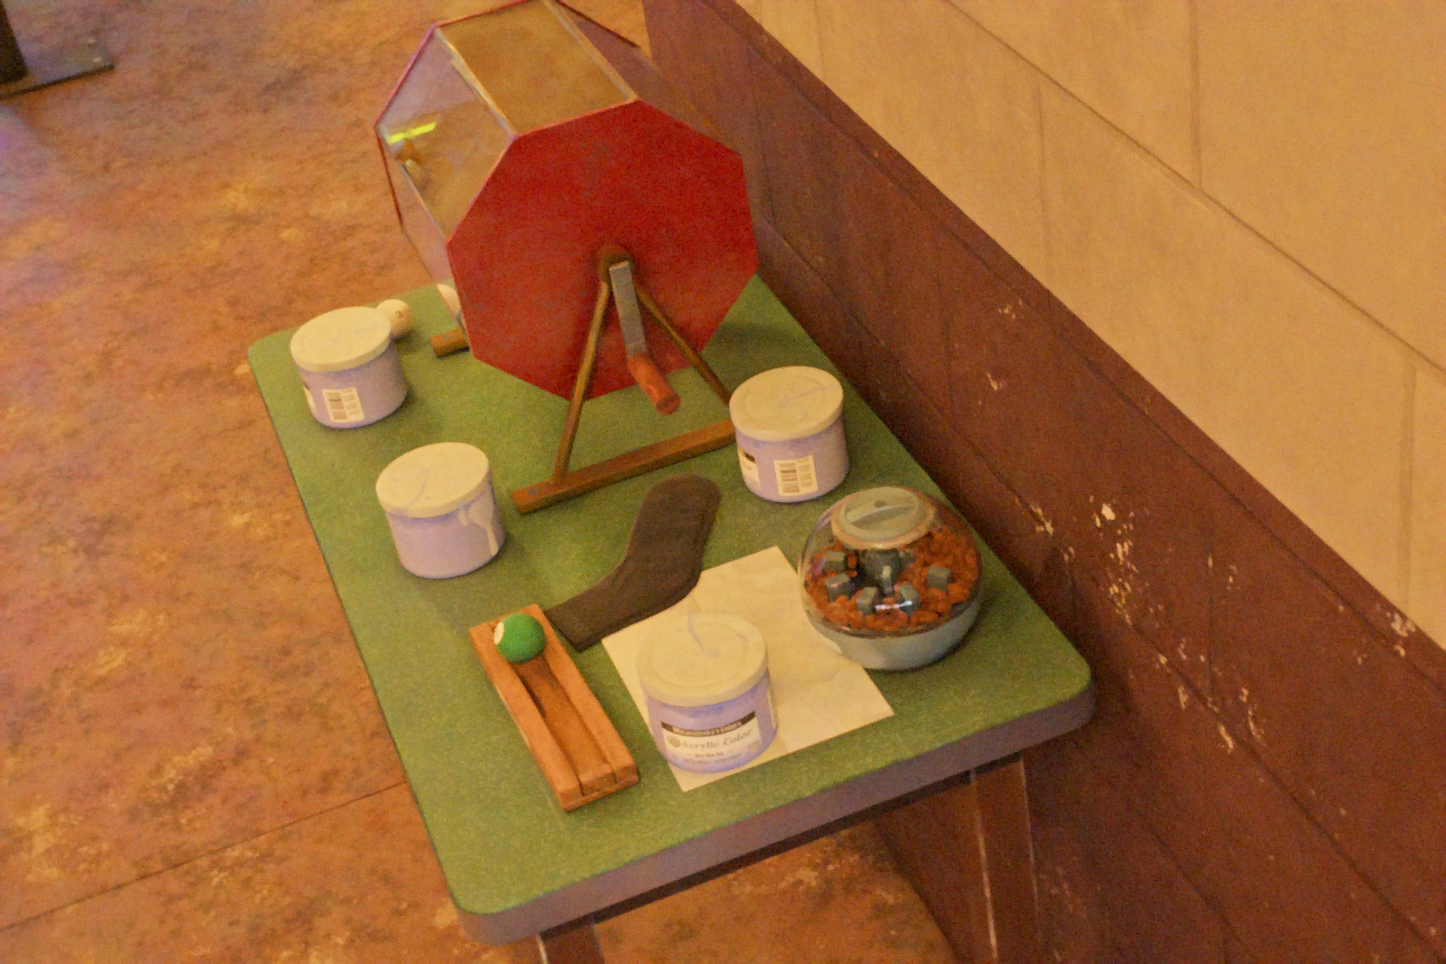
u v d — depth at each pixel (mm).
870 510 1612
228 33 4980
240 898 2681
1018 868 1768
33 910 2725
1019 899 1787
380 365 2061
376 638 1809
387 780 2813
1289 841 1454
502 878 1558
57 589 3284
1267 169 1186
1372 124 1074
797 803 1578
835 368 2032
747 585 1785
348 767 2846
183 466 3509
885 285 1883
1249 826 1510
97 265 4136
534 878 1552
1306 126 1133
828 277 2039
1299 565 1304
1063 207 1463
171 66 4873
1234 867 1561
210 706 2996
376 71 4675
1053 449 1628
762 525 1850
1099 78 1347
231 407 3635
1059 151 1440
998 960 1816
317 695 2977
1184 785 1600
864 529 1601
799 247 2099
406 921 2603
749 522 1857
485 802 1625
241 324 3861
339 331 2080
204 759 2906
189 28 5041
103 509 3443
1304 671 1346
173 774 2892
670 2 2260
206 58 4880
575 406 1889
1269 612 1365
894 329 1899
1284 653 1364
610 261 1826
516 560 1866
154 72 4860
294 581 3202
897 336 1897
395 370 2083
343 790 2811
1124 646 1622
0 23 4839
